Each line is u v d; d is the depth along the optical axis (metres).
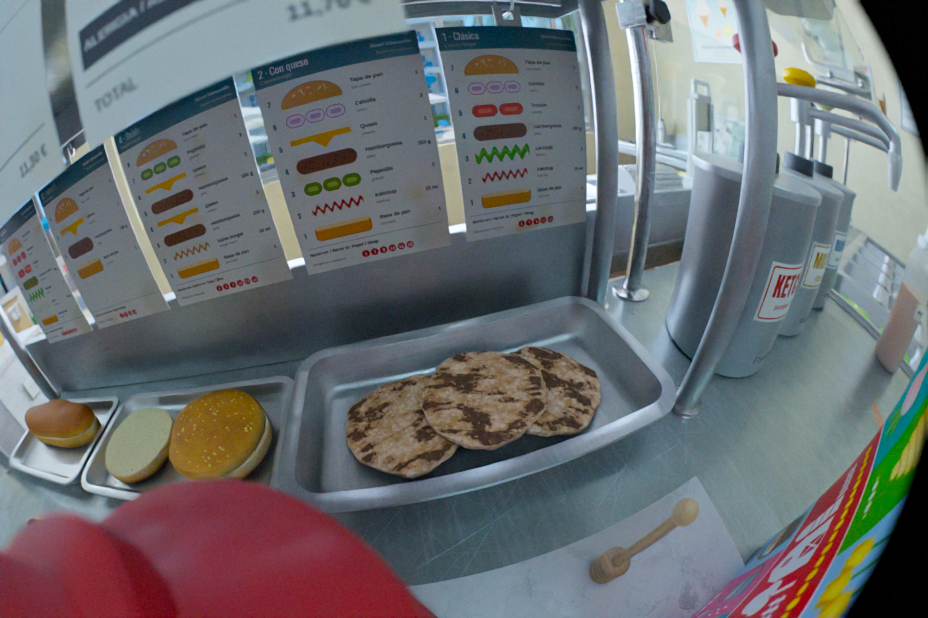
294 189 0.280
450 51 0.224
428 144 0.267
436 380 0.273
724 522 0.099
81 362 0.376
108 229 0.276
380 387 0.299
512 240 0.325
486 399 0.242
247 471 0.237
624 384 0.235
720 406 0.175
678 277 0.255
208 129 0.243
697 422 0.177
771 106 0.062
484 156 0.274
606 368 0.261
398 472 0.220
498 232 0.313
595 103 0.231
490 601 0.130
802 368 0.137
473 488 0.173
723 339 0.147
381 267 0.332
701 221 0.195
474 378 0.265
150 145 0.241
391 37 0.217
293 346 0.376
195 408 0.270
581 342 0.303
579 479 0.186
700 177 0.185
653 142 0.244
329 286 0.339
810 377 0.122
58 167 0.053
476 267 0.339
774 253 0.124
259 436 0.252
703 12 0.700
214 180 0.268
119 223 0.275
